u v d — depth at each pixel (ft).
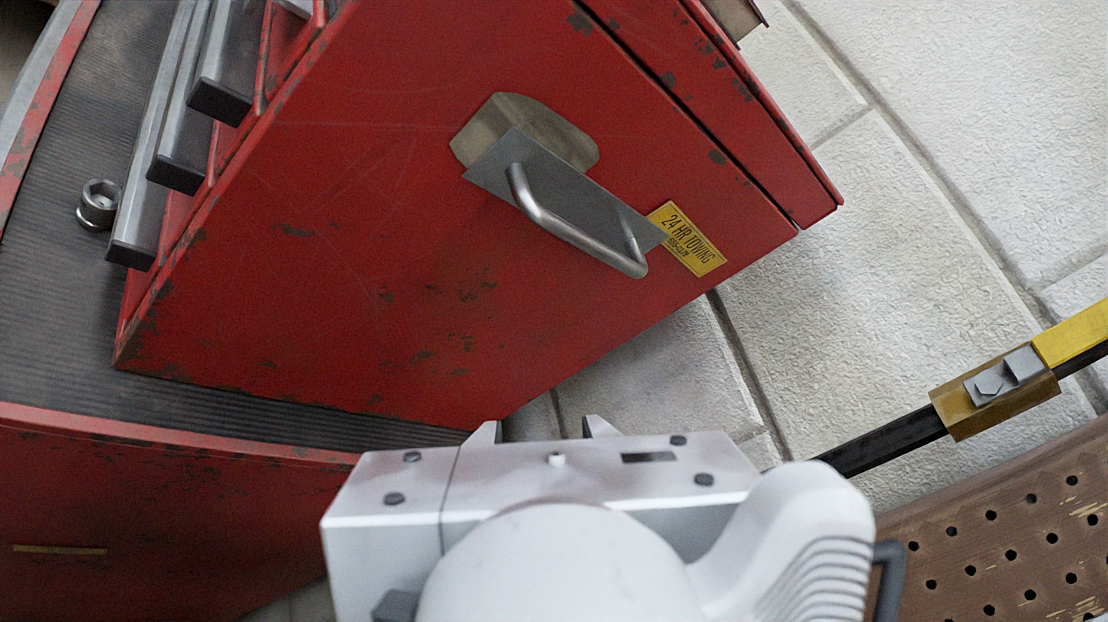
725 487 0.534
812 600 0.413
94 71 1.521
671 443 0.633
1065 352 0.865
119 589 2.073
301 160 0.881
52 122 1.347
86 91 1.470
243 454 1.310
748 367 1.603
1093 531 0.943
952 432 1.042
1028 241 1.212
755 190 1.209
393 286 1.195
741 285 1.674
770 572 0.409
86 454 1.148
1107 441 0.966
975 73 1.370
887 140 1.490
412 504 0.530
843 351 1.437
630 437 0.659
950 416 1.037
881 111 1.530
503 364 1.604
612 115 0.955
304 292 1.144
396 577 0.518
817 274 1.532
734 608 0.412
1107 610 0.800
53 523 1.412
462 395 1.695
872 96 1.557
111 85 1.546
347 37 0.736
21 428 1.004
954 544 1.103
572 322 1.496
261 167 0.871
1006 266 1.240
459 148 0.931
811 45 1.719
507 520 0.454
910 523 1.170
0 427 0.984
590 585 0.366
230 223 0.947
